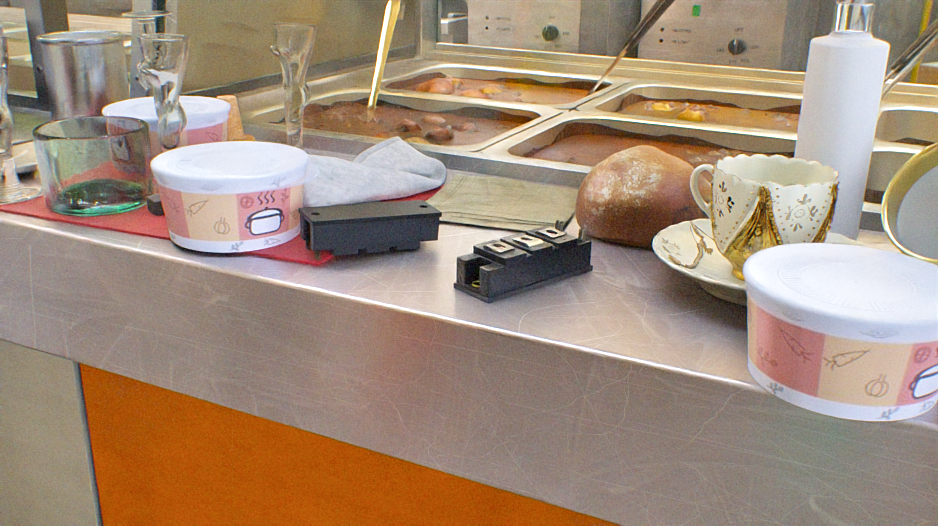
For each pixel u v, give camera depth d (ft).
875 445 1.487
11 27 6.243
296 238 2.203
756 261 1.602
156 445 3.411
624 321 1.795
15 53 5.448
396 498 2.948
